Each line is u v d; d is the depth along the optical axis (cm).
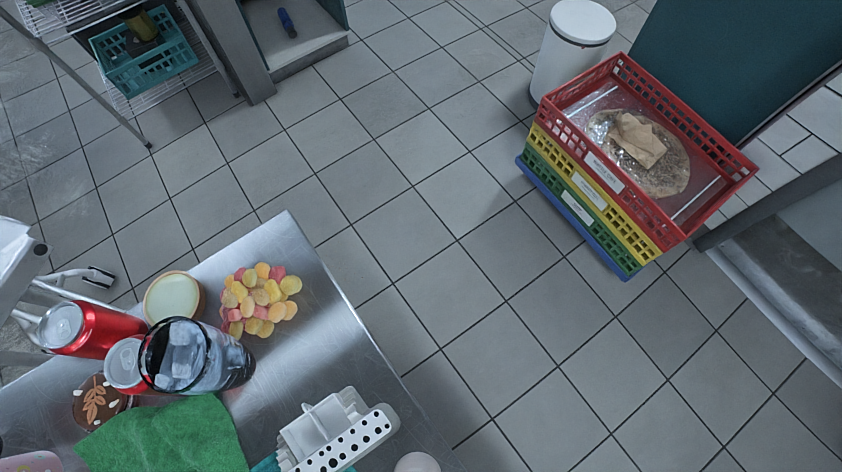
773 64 99.3
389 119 175.0
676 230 100.4
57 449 45.3
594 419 126.6
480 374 133.7
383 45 193.5
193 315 49.9
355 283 146.9
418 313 142.2
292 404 47.5
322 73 187.0
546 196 146.4
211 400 46.0
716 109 120.2
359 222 156.2
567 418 127.2
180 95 185.3
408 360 136.0
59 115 183.8
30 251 55.4
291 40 180.7
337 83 184.2
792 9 90.1
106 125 179.9
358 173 164.6
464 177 162.9
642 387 129.9
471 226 154.6
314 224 156.3
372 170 165.0
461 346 137.5
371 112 176.8
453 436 126.2
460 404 130.1
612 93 131.8
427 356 136.4
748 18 98.3
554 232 152.9
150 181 166.4
